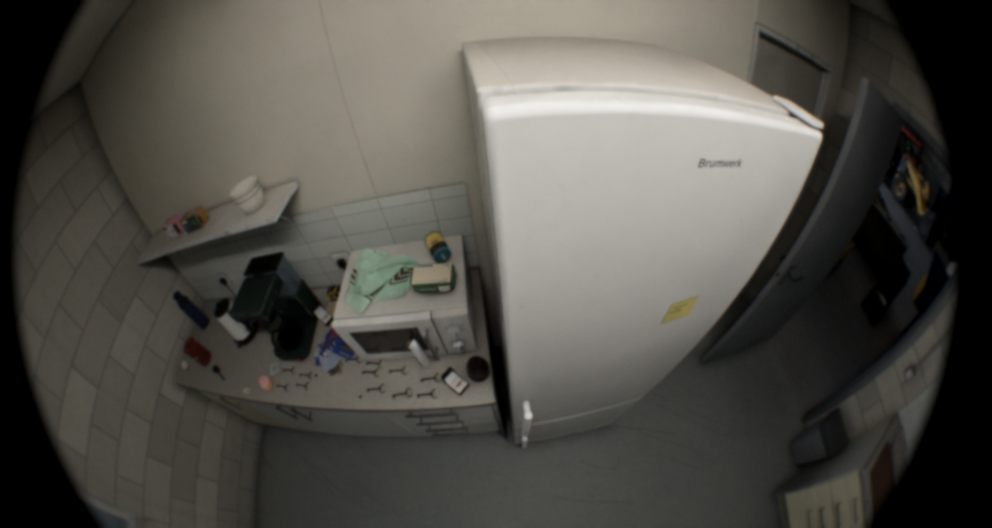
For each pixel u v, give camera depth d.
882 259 1.376
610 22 0.670
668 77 0.323
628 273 0.422
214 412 1.179
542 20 0.674
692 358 1.740
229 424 1.271
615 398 1.000
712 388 1.542
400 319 0.889
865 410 0.474
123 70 0.352
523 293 0.426
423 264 1.042
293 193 0.922
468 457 1.515
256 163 0.864
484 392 0.961
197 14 0.404
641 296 0.475
